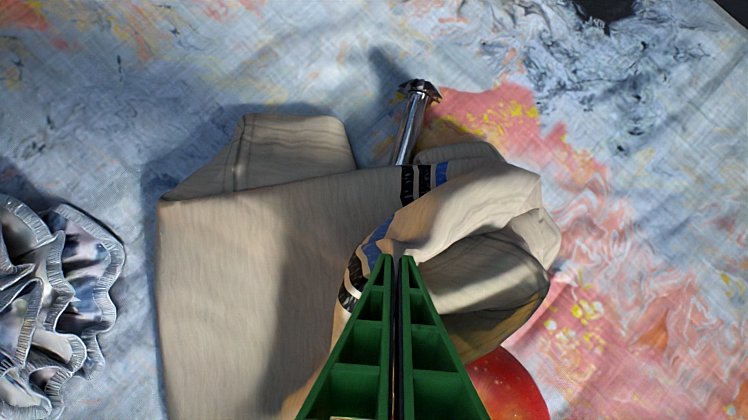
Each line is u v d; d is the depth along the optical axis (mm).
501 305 163
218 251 177
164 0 218
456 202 159
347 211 183
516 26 230
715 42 237
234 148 192
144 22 215
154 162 203
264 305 180
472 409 94
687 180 221
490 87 222
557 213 213
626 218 215
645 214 216
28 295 156
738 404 202
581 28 232
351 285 145
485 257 163
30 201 196
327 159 193
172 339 178
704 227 217
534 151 218
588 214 214
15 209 177
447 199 159
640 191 218
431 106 218
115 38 212
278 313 181
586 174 217
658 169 221
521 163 216
